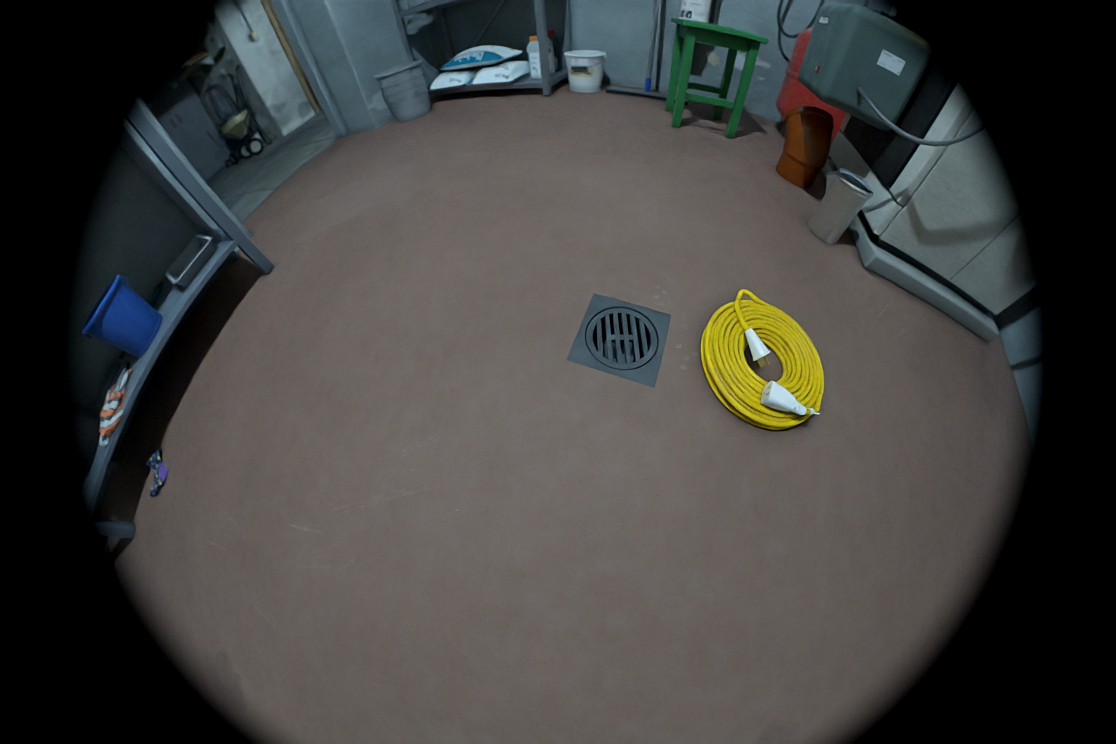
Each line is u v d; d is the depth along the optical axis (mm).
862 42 263
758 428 441
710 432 448
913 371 443
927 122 272
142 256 497
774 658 259
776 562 336
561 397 496
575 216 712
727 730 210
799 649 256
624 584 354
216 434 494
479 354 545
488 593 358
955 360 433
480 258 663
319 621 320
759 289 575
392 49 1114
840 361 479
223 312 711
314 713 224
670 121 1035
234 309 706
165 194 507
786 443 422
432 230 735
